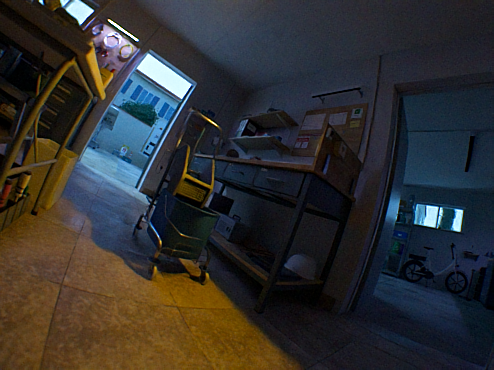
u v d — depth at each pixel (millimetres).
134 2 2473
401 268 4078
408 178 4538
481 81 1124
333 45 2161
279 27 2226
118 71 2473
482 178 2926
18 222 484
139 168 7262
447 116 2212
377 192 1375
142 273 767
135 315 480
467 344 694
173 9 2452
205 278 956
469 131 2187
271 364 486
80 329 302
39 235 523
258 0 1956
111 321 396
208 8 2280
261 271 1015
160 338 435
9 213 381
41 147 719
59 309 313
